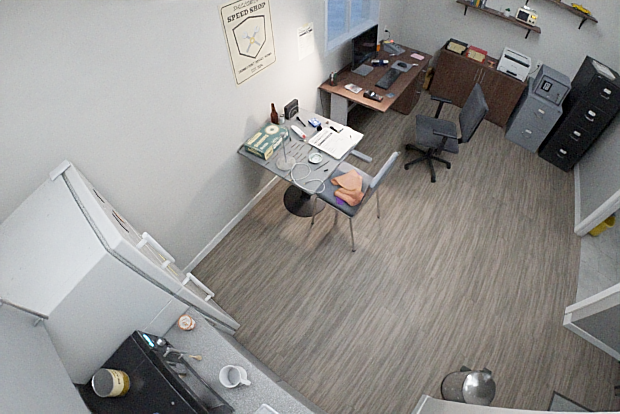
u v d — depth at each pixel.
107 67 0.981
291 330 1.935
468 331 1.792
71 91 0.897
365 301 2.029
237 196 2.340
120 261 0.746
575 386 1.331
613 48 1.730
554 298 1.810
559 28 2.085
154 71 1.187
